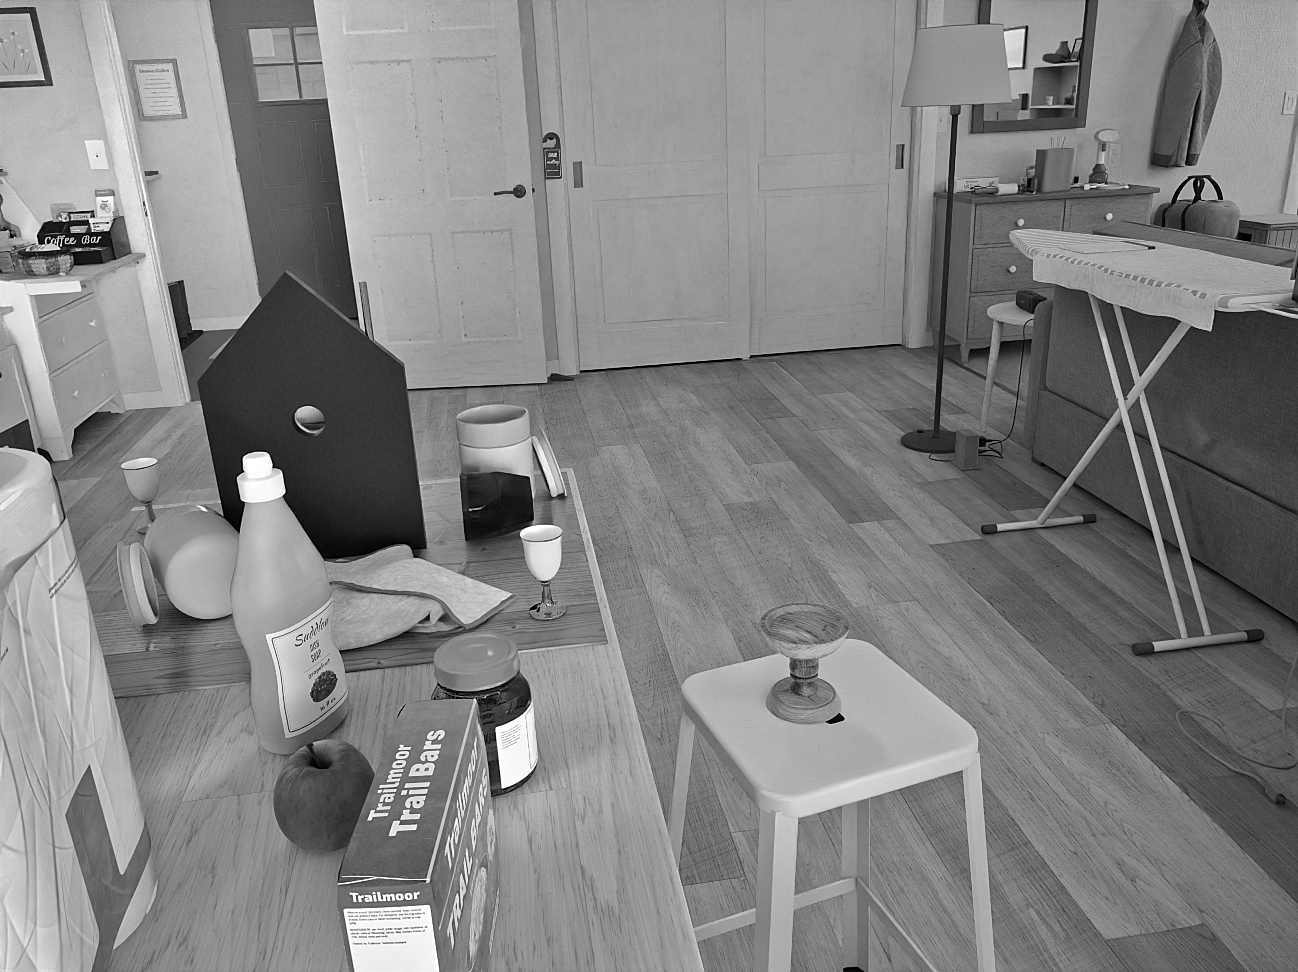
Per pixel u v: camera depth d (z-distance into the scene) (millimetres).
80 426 4863
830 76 5142
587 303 5300
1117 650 2557
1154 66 5317
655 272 5302
